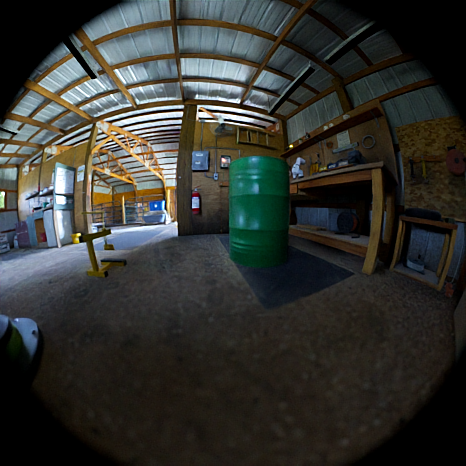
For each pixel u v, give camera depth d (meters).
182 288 0.721
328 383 0.161
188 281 0.809
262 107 2.167
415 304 0.228
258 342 0.371
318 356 0.263
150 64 0.645
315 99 1.353
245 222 1.009
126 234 2.631
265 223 0.965
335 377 0.170
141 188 8.012
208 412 0.131
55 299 0.277
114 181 6.765
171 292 0.668
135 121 2.279
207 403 0.156
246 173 0.928
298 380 0.202
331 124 1.127
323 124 1.456
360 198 1.136
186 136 2.018
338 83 0.724
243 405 0.153
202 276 0.889
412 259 0.490
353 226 0.997
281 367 0.259
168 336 0.371
